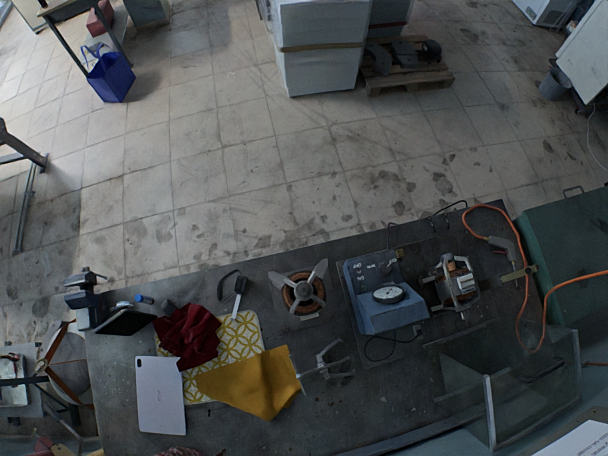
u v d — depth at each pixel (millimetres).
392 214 2012
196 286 1001
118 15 2462
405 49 2283
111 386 882
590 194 1080
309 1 1530
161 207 2022
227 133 2212
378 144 2186
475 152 2185
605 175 2166
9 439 1329
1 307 1755
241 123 2241
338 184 2078
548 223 1033
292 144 2179
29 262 1878
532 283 1003
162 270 1886
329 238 1958
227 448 834
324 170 2112
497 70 2512
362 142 2189
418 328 930
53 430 1499
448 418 851
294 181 2087
